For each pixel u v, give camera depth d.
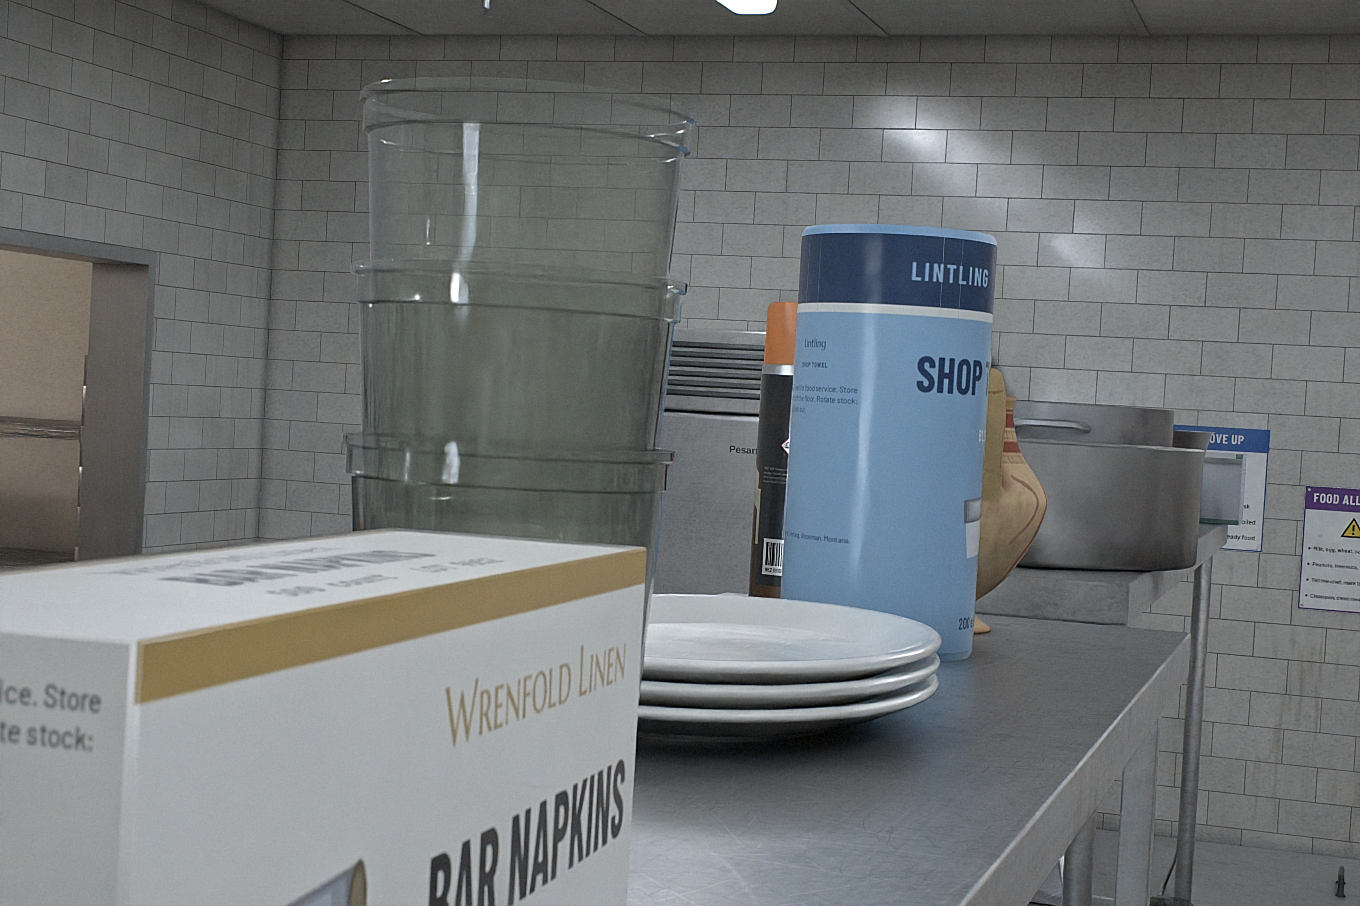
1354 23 4.507
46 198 4.531
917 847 0.766
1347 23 4.511
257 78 5.350
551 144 5.228
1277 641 4.698
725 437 4.268
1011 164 4.872
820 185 5.015
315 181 5.433
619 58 5.170
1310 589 4.672
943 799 0.864
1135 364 4.789
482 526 5.295
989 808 0.850
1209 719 4.745
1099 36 4.807
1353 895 4.266
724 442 4.268
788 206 5.040
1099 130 4.809
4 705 0.277
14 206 4.426
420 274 5.343
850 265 1.332
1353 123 4.637
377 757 0.347
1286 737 4.694
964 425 1.342
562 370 5.225
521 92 5.252
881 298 1.324
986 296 1.354
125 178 4.812
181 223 5.050
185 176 5.054
